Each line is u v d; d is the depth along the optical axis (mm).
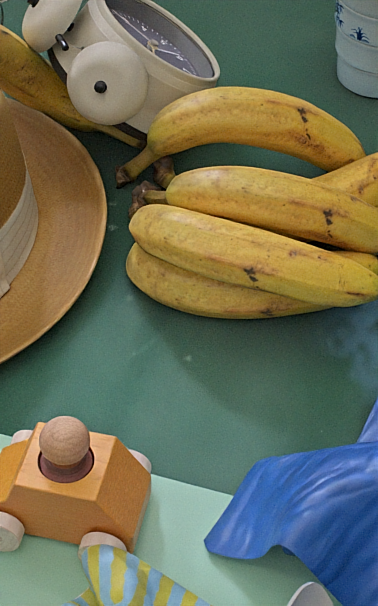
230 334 800
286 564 685
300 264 752
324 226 788
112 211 875
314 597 595
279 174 784
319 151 859
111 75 820
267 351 791
